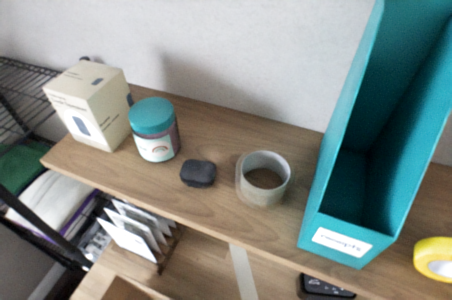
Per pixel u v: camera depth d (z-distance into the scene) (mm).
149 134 437
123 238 707
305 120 536
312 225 327
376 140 458
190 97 623
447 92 259
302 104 511
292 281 761
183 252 825
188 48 525
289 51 446
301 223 410
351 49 403
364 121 447
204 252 824
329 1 369
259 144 521
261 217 419
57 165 498
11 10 654
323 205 426
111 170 487
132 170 486
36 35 686
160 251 768
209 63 531
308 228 336
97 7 541
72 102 436
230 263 800
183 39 514
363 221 398
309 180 462
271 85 509
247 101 562
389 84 386
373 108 423
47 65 766
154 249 781
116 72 467
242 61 497
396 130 373
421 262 339
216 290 751
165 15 491
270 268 787
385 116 425
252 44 464
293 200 437
